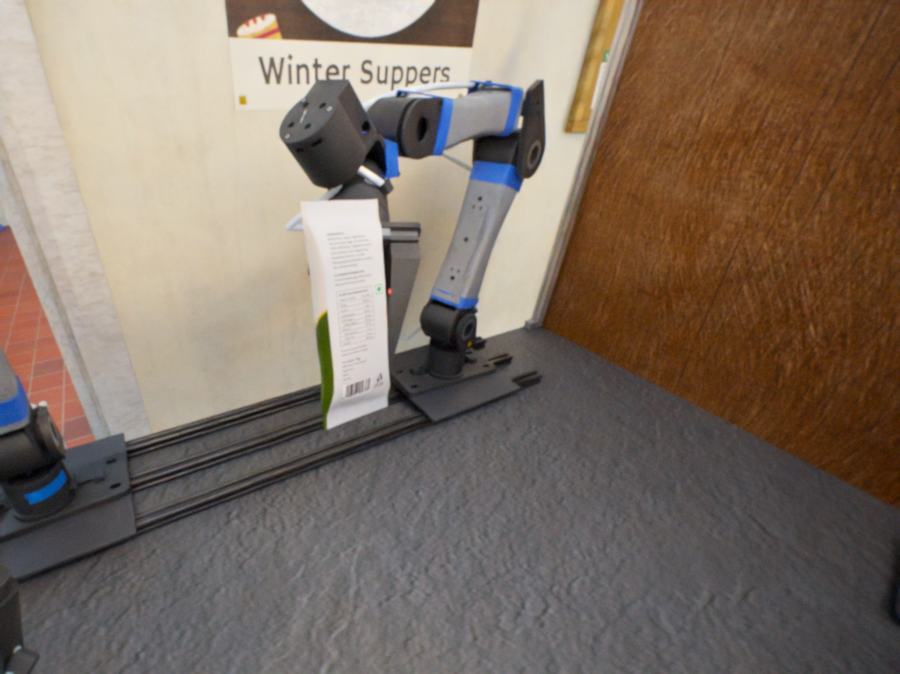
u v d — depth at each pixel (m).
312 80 0.609
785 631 0.422
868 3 0.474
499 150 0.585
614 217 0.768
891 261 0.502
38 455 0.442
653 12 0.648
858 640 0.415
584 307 0.861
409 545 0.503
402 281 0.359
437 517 0.536
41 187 0.511
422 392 0.707
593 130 0.747
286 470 0.578
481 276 0.649
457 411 0.672
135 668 0.397
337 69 0.617
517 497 0.561
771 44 0.547
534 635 0.420
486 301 1.036
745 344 0.643
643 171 0.710
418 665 0.398
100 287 0.594
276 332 0.792
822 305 0.561
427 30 0.651
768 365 0.625
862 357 0.540
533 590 0.457
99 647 0.412
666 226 0.699
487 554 0.493
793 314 0.588
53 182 0.513
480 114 0.479
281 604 0.446
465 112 0.460
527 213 0.954
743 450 0.632
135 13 0.488
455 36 0.676
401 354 0.817
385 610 0.441
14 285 3.207
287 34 0.567
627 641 0.415
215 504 0.548
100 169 0.544
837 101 0.510
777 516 0.535
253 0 0.532
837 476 0.587
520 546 0.501
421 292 0.918
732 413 0.679
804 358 0.589
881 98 0.481
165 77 0.529
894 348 0.516
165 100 0.541
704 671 0.393
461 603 0.446
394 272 0.358
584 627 0.426
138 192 0.576
